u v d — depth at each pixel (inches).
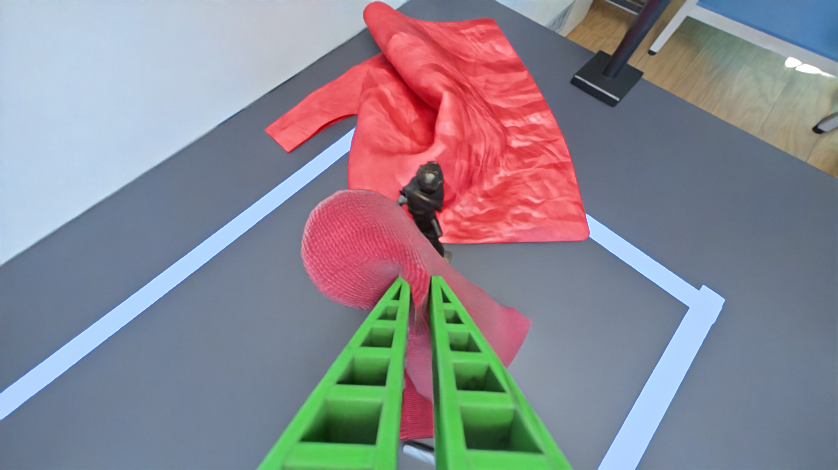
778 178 11.69
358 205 4.43
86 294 9.96
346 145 12.32
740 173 11.79
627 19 58.78
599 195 11.41
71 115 9.22
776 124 48.62
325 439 2.21
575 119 12.85
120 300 9.89
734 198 11.36
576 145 12.32
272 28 11.86
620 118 12.87
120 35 8.90
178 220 11.00
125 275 10.21
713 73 53.07
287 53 12.96
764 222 10.97
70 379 8.99
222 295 9.94
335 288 4.28
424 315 4.41
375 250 4.02
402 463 8.18
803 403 8.76
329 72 13.94
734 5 45.86
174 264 10.35
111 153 10.59
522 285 10.07
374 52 14.46
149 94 10.30
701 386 8.91
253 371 9.06
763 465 8.19
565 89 13.53
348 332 9.49
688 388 8.89
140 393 8.84
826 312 9.74
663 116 12.91
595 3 60.71
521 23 15.28
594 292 9.98
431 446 8.33
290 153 12.17
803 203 11.27
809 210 11.16
